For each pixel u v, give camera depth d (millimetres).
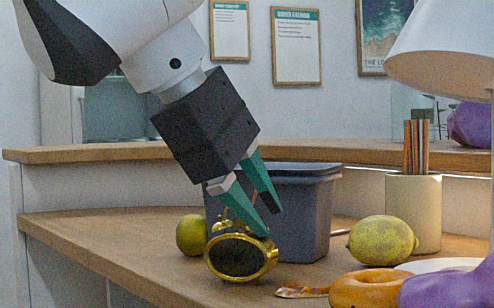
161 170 1735
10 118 3382
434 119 1402
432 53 787
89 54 587
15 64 3380
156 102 3561
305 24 4183
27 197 1674
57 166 1701
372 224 969
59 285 1718
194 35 732
